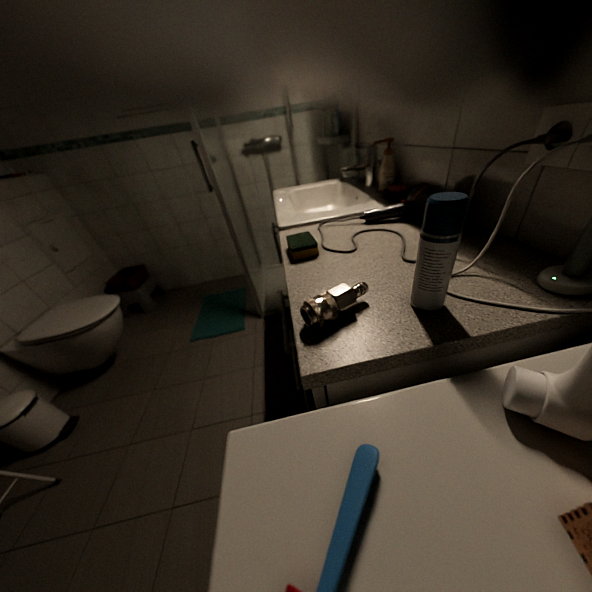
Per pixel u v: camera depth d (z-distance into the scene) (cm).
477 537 16.8
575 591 14.5
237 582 16.7
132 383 142.9
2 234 133.8
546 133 38.1
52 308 138.5
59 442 118.2
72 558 82.2
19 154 158.8
